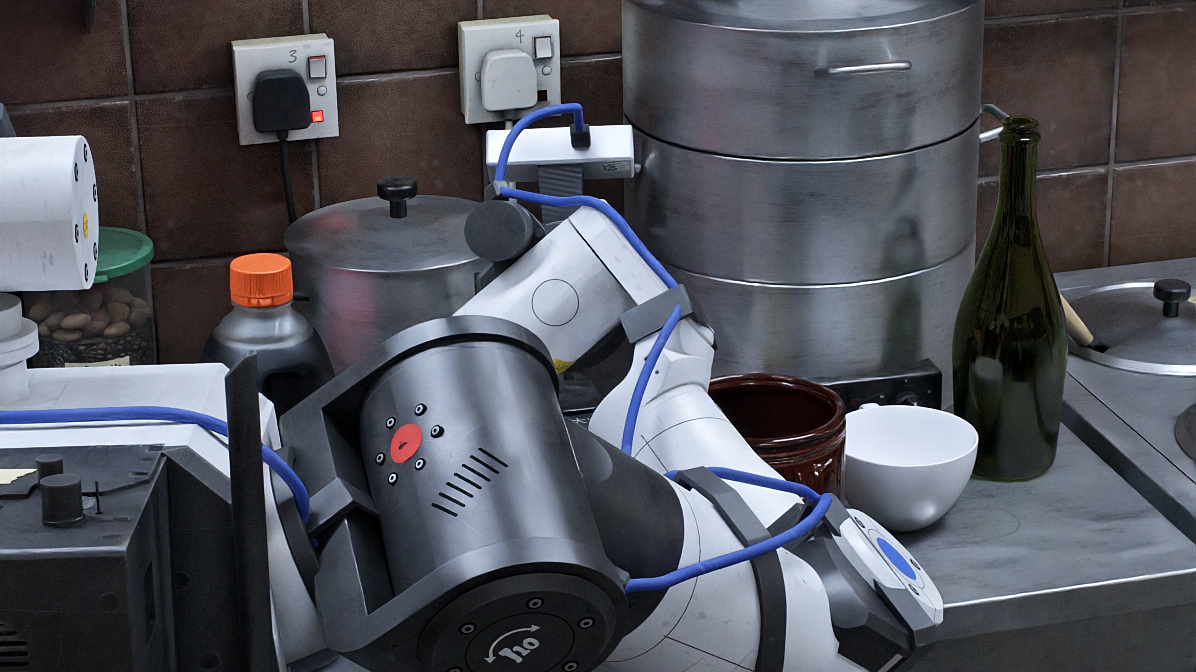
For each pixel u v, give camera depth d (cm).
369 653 104.6
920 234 207.4
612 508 111.5
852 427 202.1
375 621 104.4
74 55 218.9
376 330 205.2
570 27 229.5
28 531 94.3
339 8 223.4
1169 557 193.6
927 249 208.4
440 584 103.1
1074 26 242.5
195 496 103.7
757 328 208.0
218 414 110.2
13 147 108.4
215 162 225.5
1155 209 251.9
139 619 94.9
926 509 195.1
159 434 105.6
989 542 196.5
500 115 226.7
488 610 103.3
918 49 201.2
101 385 113.3
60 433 106.1
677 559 114.5
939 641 190.4
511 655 105.9
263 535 101.8
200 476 103.6
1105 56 244.5
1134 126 248.0
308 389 173.3
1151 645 195.6
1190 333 232.0
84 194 110.1
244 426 100.4
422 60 227.0
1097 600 190.4
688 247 208.6
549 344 142.9
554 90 227.2
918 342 211.0
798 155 201.9
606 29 230.5
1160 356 228.4
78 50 218.8
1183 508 201.7
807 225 204.0
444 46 227.1
